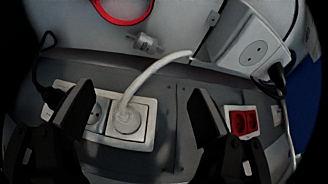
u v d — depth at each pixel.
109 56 0.292
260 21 0.054
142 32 0.146
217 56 0.119
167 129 0.141
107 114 0.138
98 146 0.114
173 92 0.176
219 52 0.114
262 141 0.120
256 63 0.099
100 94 0.149
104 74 0.178
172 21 0.134
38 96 0.131
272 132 0.128
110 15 0.134
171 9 0.119
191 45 0.165
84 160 0.098
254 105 0.177
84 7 0.120
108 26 0.151
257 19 0.054
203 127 0.050
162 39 0.164
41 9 0.104
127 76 0.182
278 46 0.061
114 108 0.138
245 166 0.135
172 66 0.299
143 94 0.167
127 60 0.291
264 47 0.074
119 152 0.115
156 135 0.134
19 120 0.091
